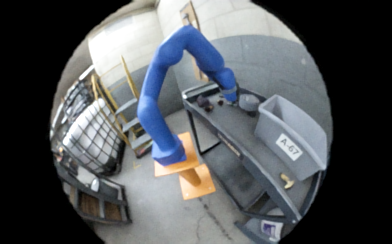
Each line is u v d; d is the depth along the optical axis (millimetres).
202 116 365
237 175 721
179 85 1695
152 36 887
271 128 196
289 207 61
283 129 155
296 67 130
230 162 835
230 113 398
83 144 599
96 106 971
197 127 1562
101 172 1083
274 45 160
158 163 391
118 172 1130
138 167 1200
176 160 390
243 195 569
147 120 242
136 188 945
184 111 2023
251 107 362
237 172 742
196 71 903
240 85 550
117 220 394
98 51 490
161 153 360
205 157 946
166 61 177
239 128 324
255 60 327
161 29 851
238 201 545
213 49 194
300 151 108
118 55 808
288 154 151
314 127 100
